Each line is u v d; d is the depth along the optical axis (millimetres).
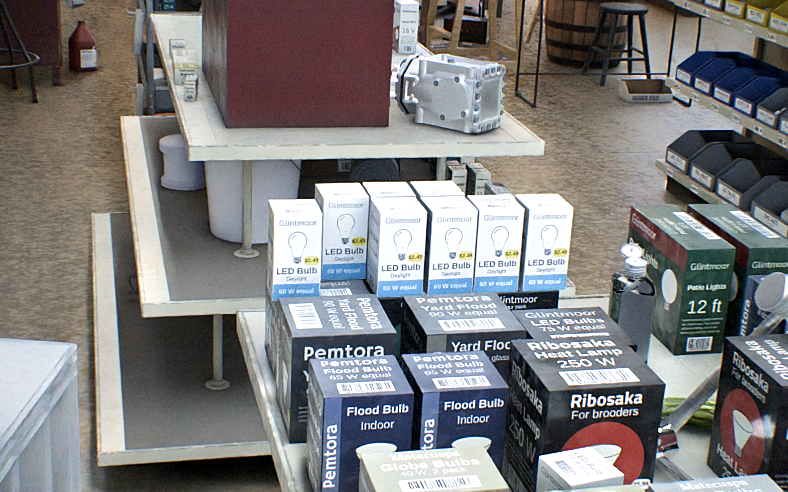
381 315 1541
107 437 2948
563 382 1325
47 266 4373
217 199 3191
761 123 4714
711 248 1767
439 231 1640
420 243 1641
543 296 1705
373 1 2865
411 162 3986
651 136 6506
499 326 1526
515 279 1690
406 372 1414
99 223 4361
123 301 3723
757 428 1395
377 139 2860
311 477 1417
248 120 2891
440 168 3165
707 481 1239
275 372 1669
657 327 1860
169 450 2910
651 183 5696
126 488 3029
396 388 1354
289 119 2912
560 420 1320
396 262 1642
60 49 7017
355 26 2874
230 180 3146
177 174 3594
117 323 3570
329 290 1669
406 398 1347
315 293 1632
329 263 1695
